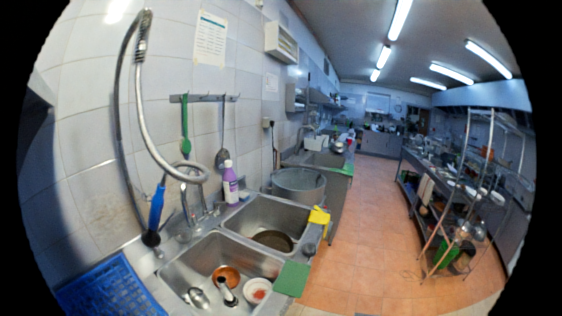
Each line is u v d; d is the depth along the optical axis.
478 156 0.531
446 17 0.448
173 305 0.304
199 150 0.737
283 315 0.341
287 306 0.370
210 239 0.686
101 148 0.316
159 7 0.316
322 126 3.301
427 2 0.456
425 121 4.632
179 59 0.516
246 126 1.047
